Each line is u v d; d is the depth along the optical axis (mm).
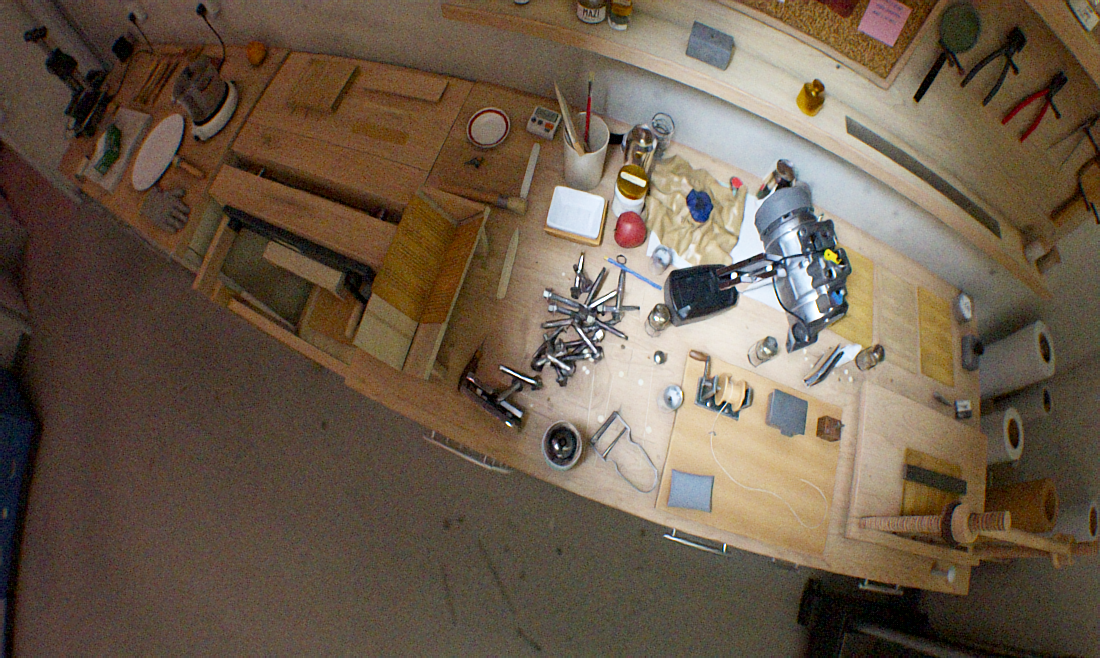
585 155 817
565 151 851
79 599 1190
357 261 919
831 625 1231
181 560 1382
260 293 1304
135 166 968
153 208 906
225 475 1532
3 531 1019
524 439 772
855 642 1140
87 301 1766
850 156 634
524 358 818
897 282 886
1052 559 394
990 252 595
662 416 789
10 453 1152
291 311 1510
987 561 911
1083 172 395
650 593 1466
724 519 712
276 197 929
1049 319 740
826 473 734
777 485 730
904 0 446
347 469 1581
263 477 1545
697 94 845
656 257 855
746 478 735
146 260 1861
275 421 1624
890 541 660
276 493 1529
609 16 705
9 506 1102
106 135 935
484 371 809
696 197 894
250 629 1329
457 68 1028
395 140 975
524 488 1586
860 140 641
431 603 1437
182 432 1573
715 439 758
